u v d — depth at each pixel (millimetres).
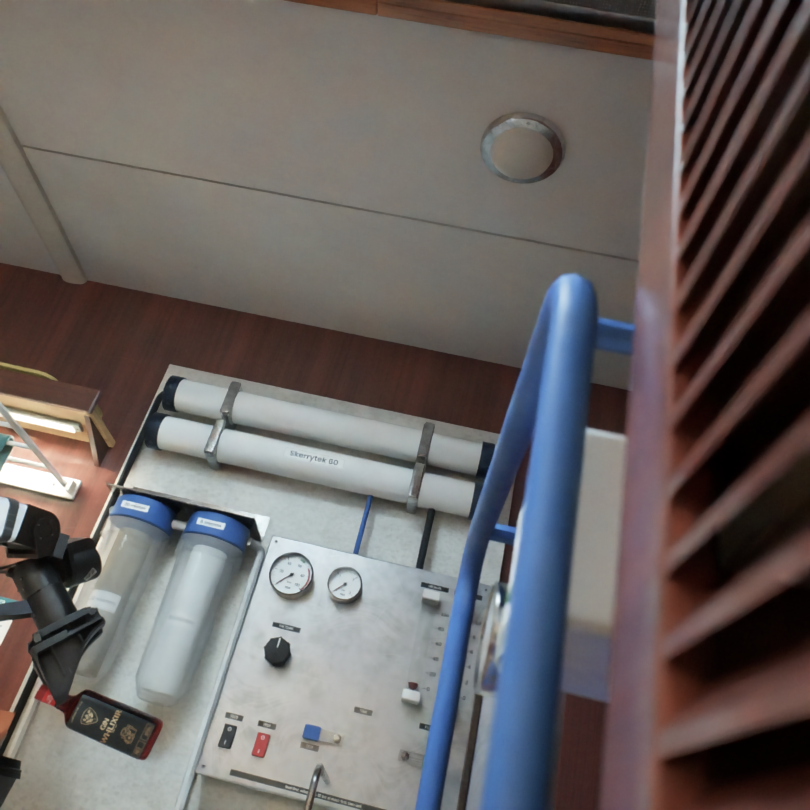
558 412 317
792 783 128
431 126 1154
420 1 948
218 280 1633
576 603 316
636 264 1309
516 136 1105
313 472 1423
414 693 1197
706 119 252
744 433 229
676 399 221
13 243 1690
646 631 195
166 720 1250
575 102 1060
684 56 305
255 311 1702
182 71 1172
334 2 977
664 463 211
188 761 1219
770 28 201
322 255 1482
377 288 1532
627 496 244
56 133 1358
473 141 1161
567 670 367
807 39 186
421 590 1315
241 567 1388
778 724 205
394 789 1154
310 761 1171
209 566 1295
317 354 1659
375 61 1077
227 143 1283
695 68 283
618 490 343
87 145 1366
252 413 1481
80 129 1335
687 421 217
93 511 1454
